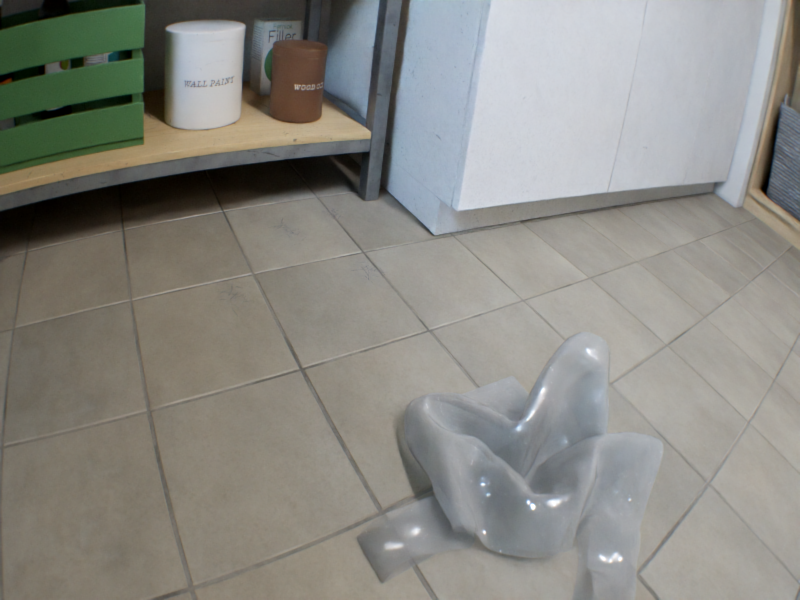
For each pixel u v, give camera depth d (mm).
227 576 383
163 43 985
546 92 880
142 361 555
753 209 1659
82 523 371
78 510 380
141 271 696
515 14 763
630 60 990
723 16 1184
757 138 1558
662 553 457
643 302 889
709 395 691
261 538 419
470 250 923
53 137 639
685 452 585
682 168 1358
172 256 742
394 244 889
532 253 958
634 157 1155
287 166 1088
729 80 1363
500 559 444
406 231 935
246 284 721
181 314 639
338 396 582
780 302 1046
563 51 860
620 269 981
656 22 993
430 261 864
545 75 860
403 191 1015
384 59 892
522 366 682
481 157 855
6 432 410
